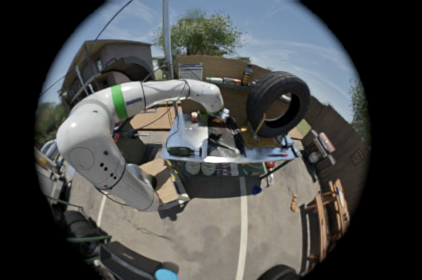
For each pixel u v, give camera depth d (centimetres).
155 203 28.5
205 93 30.8
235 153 62.2
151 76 84.1
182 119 88.2
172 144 66.3
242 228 76.7
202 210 98.9
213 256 49.0
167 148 57.5
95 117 6.4
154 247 50.0
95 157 6.2
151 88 22.7
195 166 112.2
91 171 5.6
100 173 7.1
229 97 78.3
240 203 103.8
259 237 60.6
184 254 50.1
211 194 115.3
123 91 15.6
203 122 84.6
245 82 55.1
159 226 75.7
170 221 83.9
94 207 52.8
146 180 36.9
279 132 58.9
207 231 77.5
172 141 68.3
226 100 81.3
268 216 81.5
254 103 45.3
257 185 120.9
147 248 45.5
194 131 76.5
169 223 81.6
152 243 54.0
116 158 11.1
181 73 61.0
